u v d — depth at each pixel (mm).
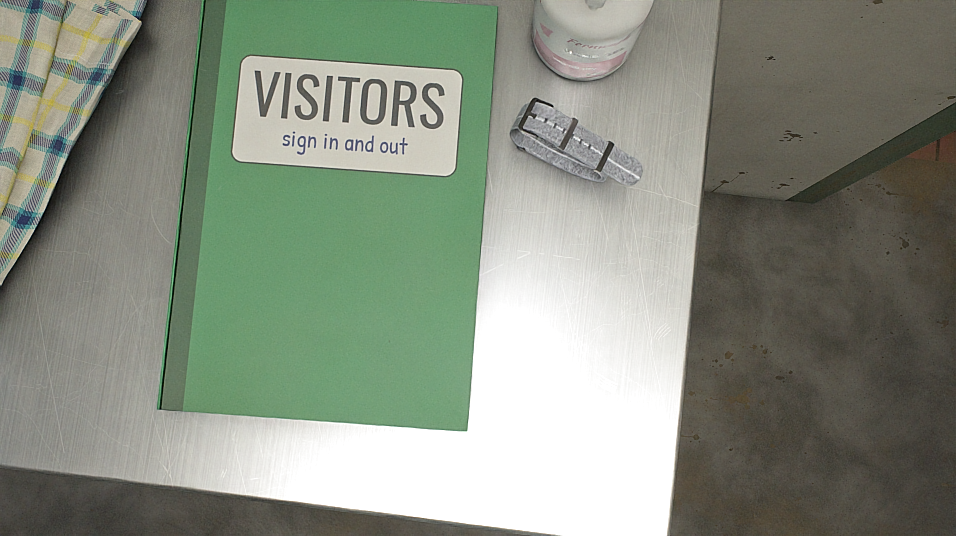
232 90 662
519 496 648
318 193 654
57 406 655
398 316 644
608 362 659
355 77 663
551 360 659
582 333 661
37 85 663
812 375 1553
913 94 1010
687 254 668
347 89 662
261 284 647
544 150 672
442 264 648
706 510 1528
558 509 647
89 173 673
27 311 662
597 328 661
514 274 666
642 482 649
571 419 654
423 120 660
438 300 645
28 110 660
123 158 675
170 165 674
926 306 1566
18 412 654
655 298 664
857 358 1556
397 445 652
